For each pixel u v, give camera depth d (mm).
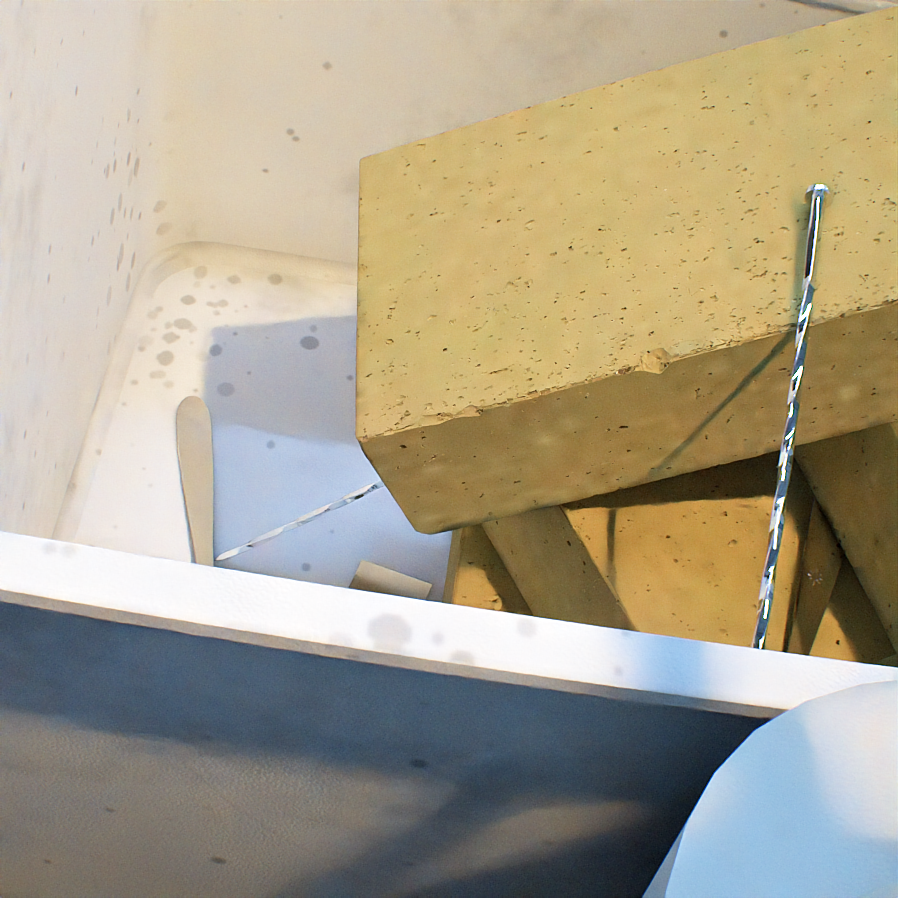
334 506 494
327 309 596
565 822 275
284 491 527
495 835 281
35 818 294
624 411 380
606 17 527
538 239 408
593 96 438
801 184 386
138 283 583
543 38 535
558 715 246
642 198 404
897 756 192
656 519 418
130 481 519
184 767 271
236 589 226
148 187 569
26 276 417
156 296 586
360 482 536
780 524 327
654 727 247
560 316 388
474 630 228
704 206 394
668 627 392
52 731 265
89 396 523
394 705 248
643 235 395
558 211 412
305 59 546
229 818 285
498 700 244
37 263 428
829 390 376
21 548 224
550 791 266
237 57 547
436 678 240
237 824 287
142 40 522
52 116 420
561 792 266
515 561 450
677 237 390
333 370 573
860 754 194
